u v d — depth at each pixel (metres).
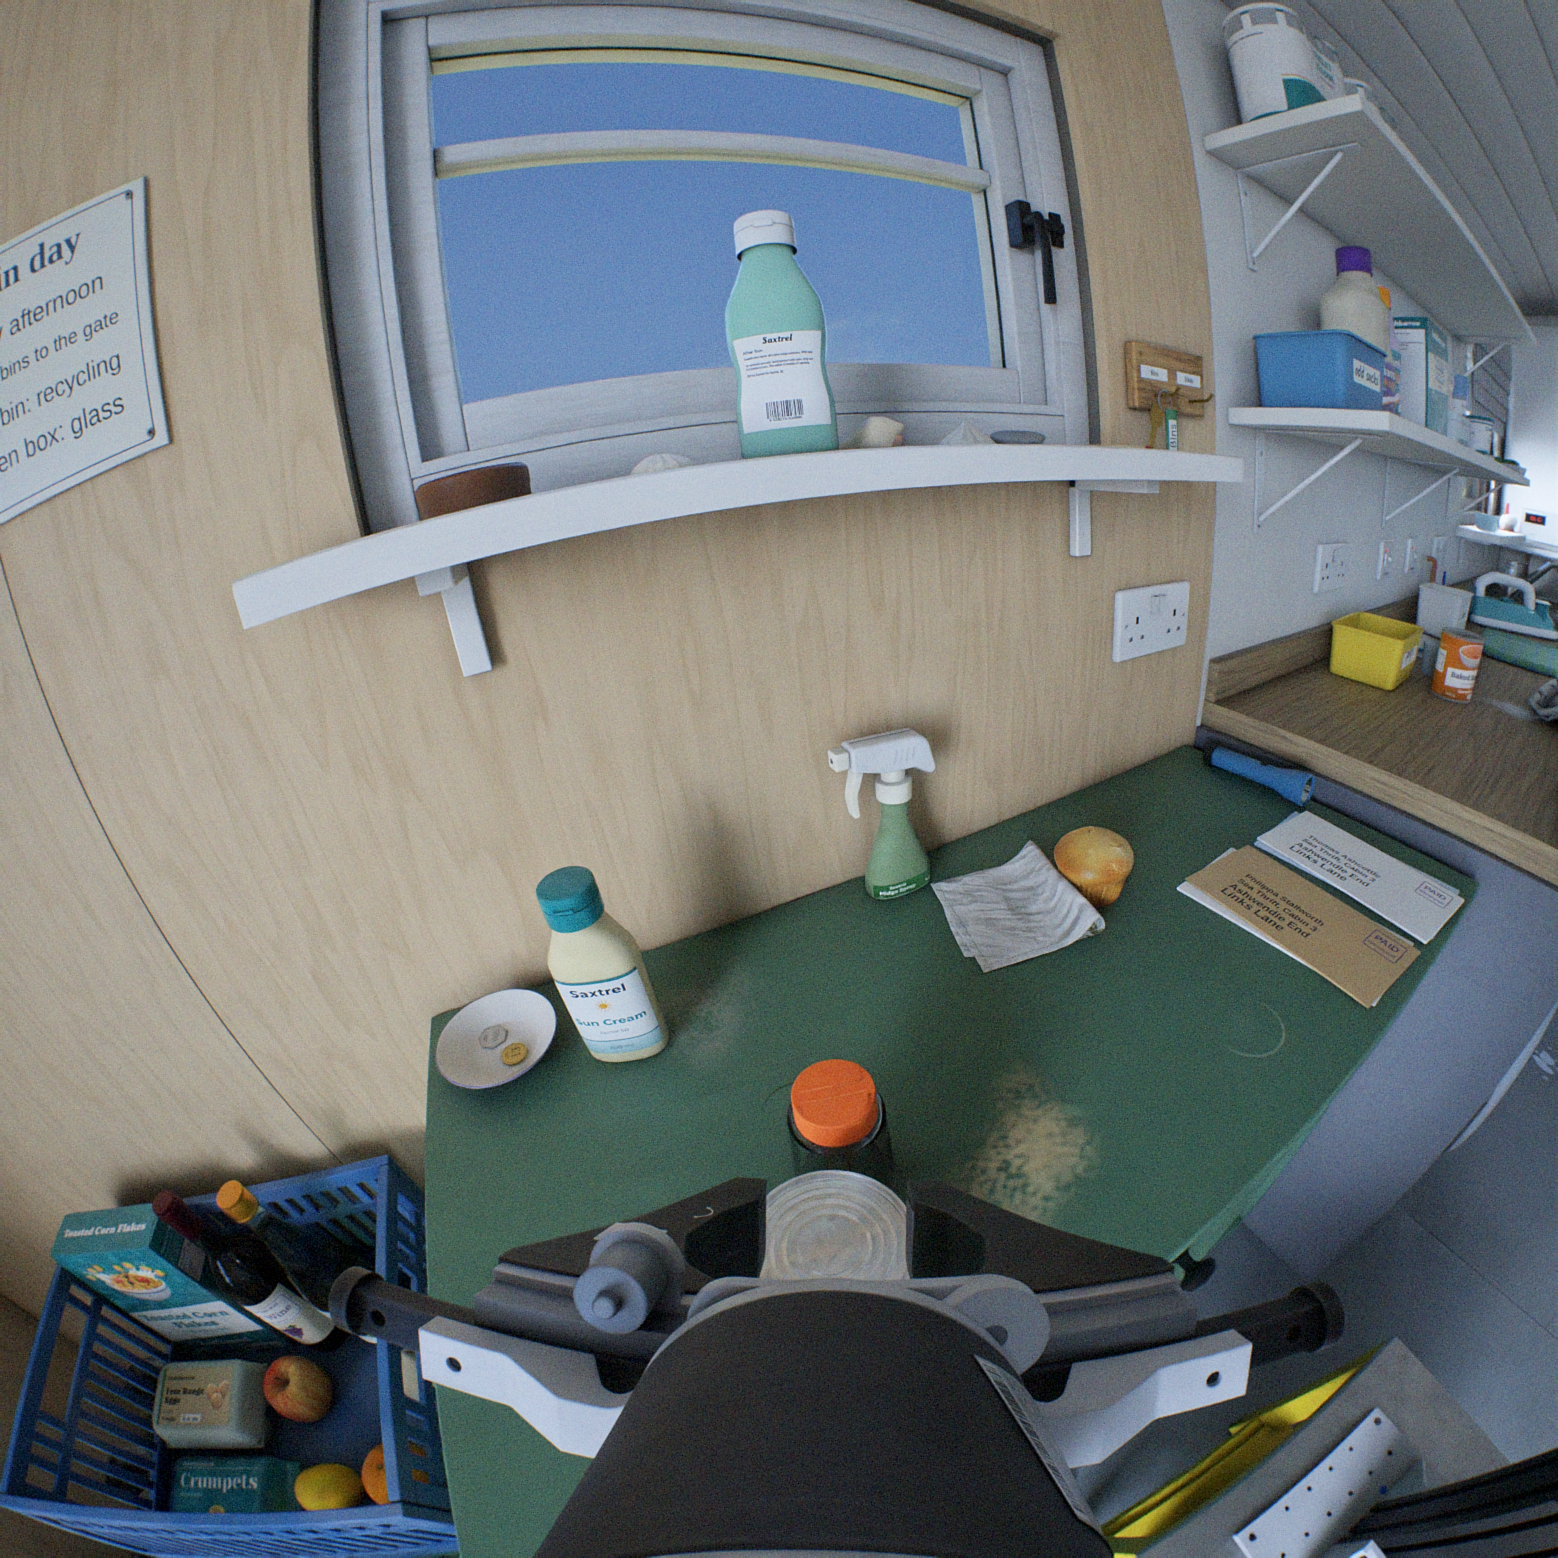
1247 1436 0.461
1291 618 0.854
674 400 0.451
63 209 0.151
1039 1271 0.091
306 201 0.244
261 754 0.373
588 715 0.475
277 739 0.376
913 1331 0.055
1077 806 0.712
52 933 0.315
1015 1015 0.453
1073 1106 0.371
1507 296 0.576
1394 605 1.042
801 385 0.347
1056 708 0.681
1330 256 0.622
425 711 0.420
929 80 0.400
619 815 0.517
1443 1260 0.620
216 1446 0.273
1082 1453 0.052
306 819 0.404
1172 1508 0.404
